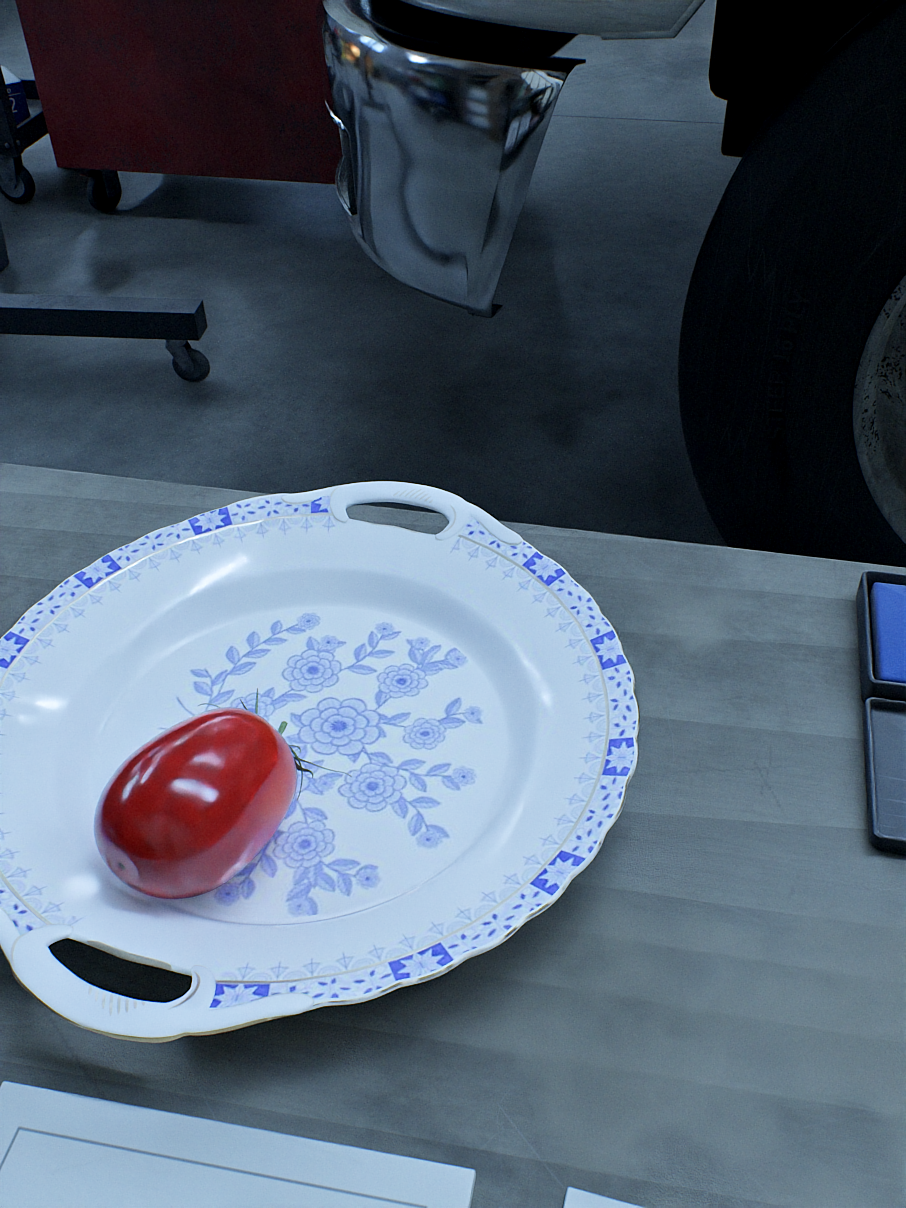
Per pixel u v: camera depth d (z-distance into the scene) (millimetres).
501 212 1348
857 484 1422
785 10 1910
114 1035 327
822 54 1203
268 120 2758
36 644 463
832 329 1299
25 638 463
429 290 1503
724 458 1462
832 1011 364
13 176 3085
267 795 380
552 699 439
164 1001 373
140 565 499
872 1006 365
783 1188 324
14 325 2318
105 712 460
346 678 473
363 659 481
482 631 479
